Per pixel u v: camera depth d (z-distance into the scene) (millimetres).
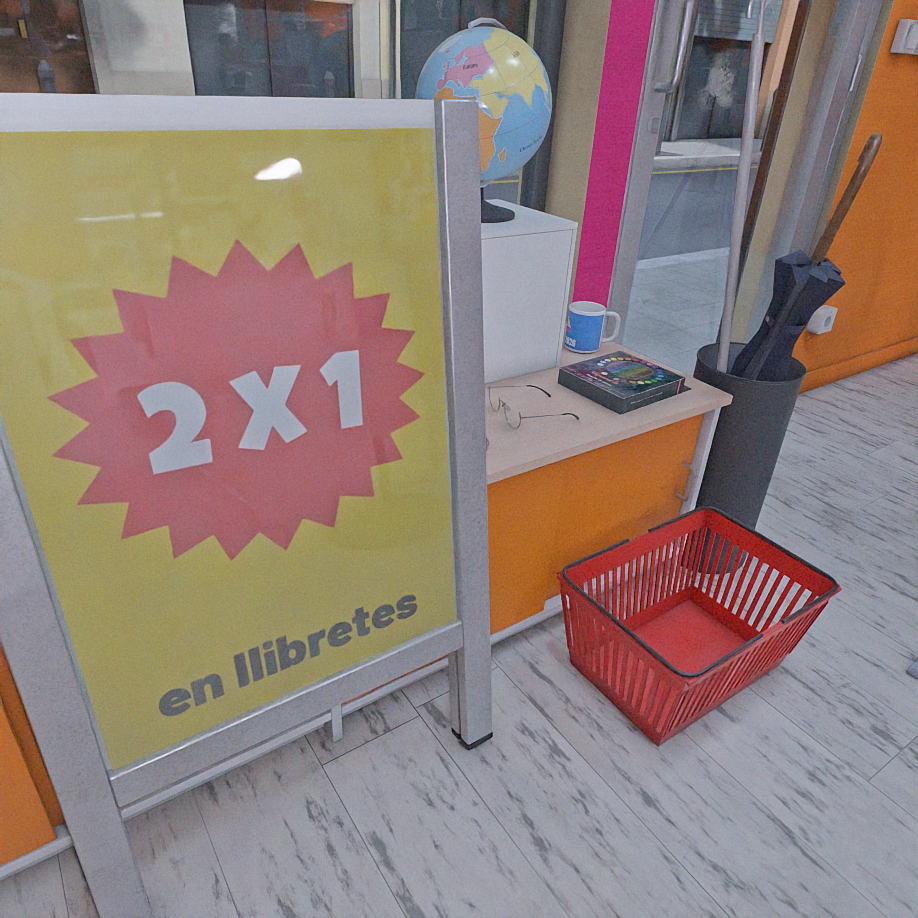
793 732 1264
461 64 1146
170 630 823
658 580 1469
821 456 2188
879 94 2076
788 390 1422
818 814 1126
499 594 1287
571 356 1545
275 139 721
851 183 1139
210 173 696
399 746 1200
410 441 935
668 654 1412
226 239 724
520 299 1346
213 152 692
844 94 2029
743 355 1444
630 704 1247
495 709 1277
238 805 1093
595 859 1045
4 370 649
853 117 2079
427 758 1182
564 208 1671
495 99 1149
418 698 1291
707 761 1203
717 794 1149
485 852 1047
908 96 2166
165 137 665
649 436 1372
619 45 1474
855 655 1441
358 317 836
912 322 2918
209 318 739
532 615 1381
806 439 2285
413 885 1000
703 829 1095
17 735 871
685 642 1444
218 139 691
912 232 2571
